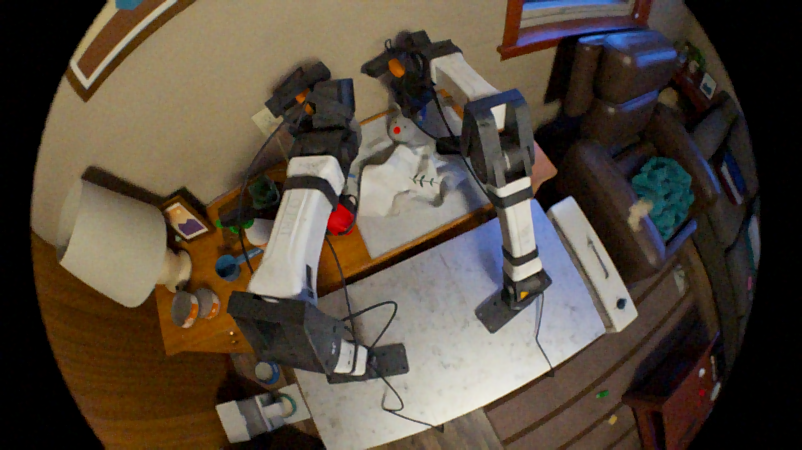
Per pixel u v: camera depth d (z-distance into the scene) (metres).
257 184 0.687
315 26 0.553
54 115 0.256
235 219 0.557
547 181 1.582
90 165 0.477
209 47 0.469
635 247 0.820
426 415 0.598
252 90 0.624
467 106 0.394
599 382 1.152
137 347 0.838
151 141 0.569
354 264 0.726
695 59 0.931
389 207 0.763
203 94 0.558
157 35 0.368
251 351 1.149
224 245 0.799
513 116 0.399
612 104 0.858
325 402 0.635
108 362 0.634
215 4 0.393
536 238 0.709
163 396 0.836
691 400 0.633
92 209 0.401
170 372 0.959
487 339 0.643
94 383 0.496
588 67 0.764
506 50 0.805
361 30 0.611
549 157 1.634
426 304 0.692
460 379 0.619
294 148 0.371
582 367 1.202
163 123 0.552
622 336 1.211
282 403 1.238
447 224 0.730
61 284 0.517
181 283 0.756
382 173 0.753
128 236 0.497
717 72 0.833
